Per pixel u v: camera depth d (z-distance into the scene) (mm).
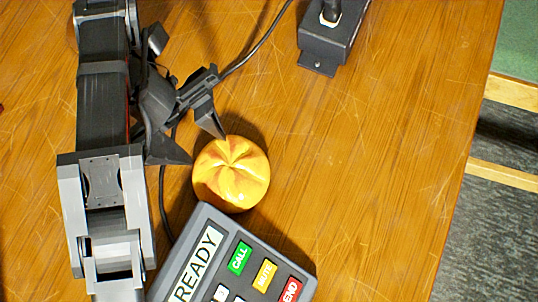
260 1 1503
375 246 1269
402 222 1288
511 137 2288
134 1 1075
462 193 2207
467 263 2109
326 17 1415
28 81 1427
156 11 1496
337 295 1232
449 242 2139
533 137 2287
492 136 2290
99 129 930
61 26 1484
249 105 1396
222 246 1213
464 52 1443
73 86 1420
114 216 932
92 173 913
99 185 923
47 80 1427
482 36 1460
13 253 1270
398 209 1299
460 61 1434
